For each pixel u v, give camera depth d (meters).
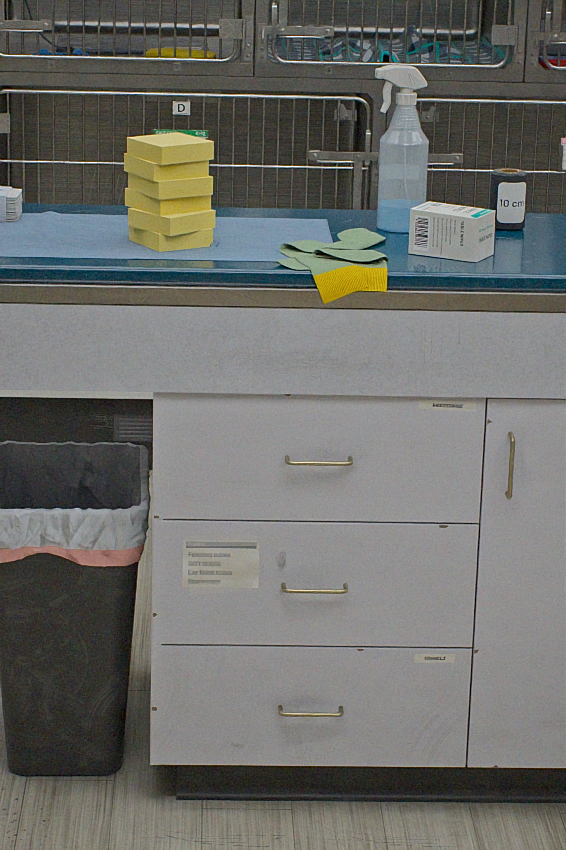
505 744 3.681
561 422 3.516
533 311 3.447
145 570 4.782
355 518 3.553
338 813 3.705
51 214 3.768
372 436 3.512
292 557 3.569
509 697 3.656
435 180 5.924
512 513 3.560
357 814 3.704
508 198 3.739
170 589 3.578
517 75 5.142
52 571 3.666
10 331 3.428
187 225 3.533
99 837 3.601
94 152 5.870
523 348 3.465
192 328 3.437
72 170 5.882
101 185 5.897
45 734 3.776
